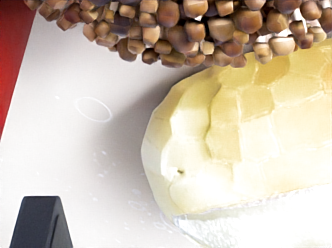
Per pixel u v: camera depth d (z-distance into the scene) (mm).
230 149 314
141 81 371
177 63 227
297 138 305
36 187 429
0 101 245
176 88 344
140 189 419
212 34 204
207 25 209
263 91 312
